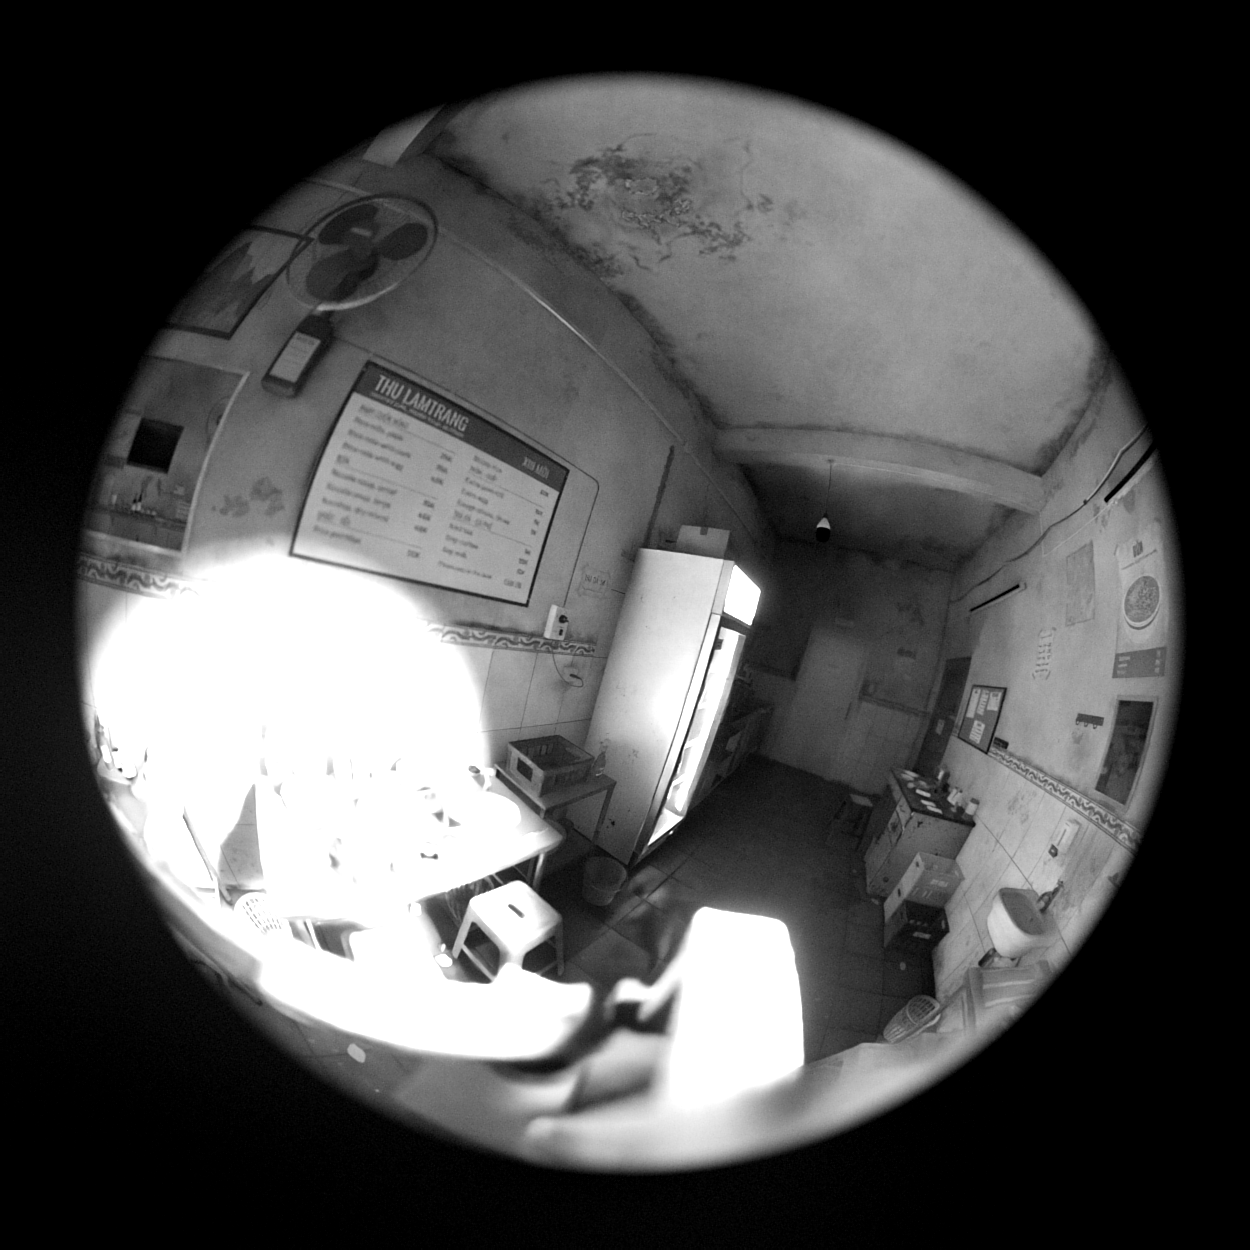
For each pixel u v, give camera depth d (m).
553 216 0.687
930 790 1.743
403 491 0.872
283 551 0.605
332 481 0.671
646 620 1.803
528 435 1.196
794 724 4.197
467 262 0.652
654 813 1.605
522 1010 0.176
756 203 0.478
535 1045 0.130
